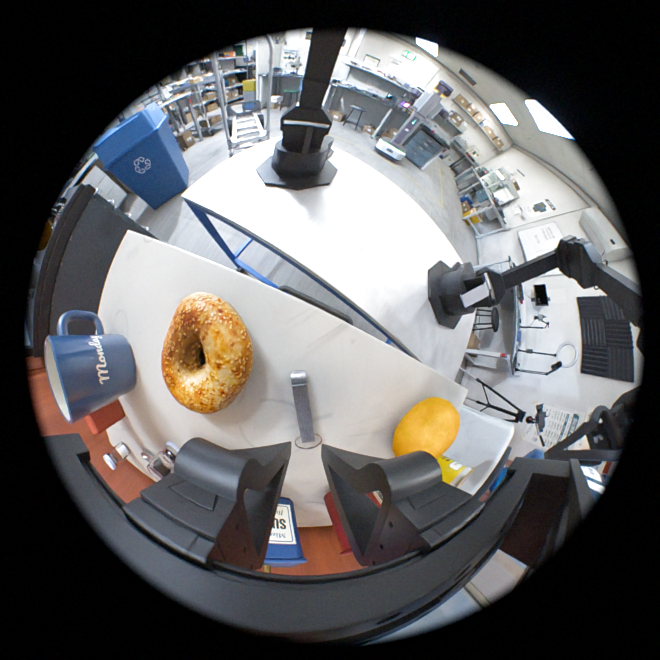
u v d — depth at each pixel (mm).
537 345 627
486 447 160
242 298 106
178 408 87
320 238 253
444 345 375
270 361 116
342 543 57
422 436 109
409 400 165
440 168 1541
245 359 85
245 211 201
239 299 105
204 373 76
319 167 199
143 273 62
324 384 131
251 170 181
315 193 239
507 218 916
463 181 1428
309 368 126
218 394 76
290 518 88
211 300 74
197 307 67
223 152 462
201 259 89
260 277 647
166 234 504
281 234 230
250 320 109
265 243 240
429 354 354
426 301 340
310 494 135
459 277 277
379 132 849
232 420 107
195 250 646
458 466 107
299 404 113
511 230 910
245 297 107
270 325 114
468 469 93
